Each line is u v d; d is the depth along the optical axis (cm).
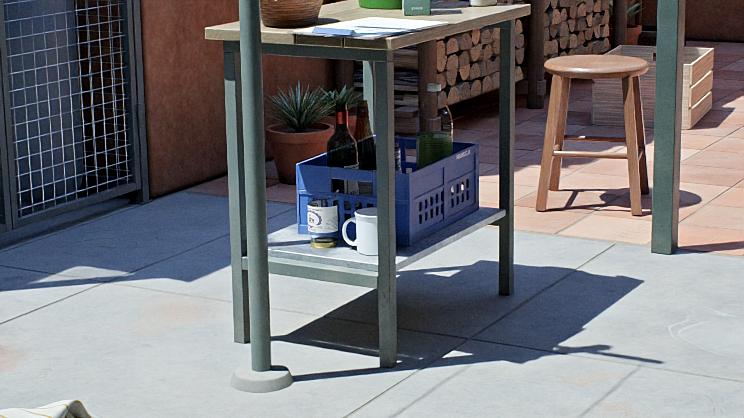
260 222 330.1
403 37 330.9
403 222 360.9
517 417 317.5
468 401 326.8
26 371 349.2
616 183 526.9
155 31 503.9
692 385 334.4
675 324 375.8
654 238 438.2
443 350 359.5
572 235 460.1
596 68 475.4
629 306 390.5
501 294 401.8
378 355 356.6
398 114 587.7
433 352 358.2
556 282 413.2
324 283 414.4
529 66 667.5
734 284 408.1
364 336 370.3
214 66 534.7
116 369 349.7
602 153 481.9
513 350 358.7
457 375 342.6
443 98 595.6
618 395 329.1
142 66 499.9
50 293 408.9
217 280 418.7
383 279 343.4
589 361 350.5
